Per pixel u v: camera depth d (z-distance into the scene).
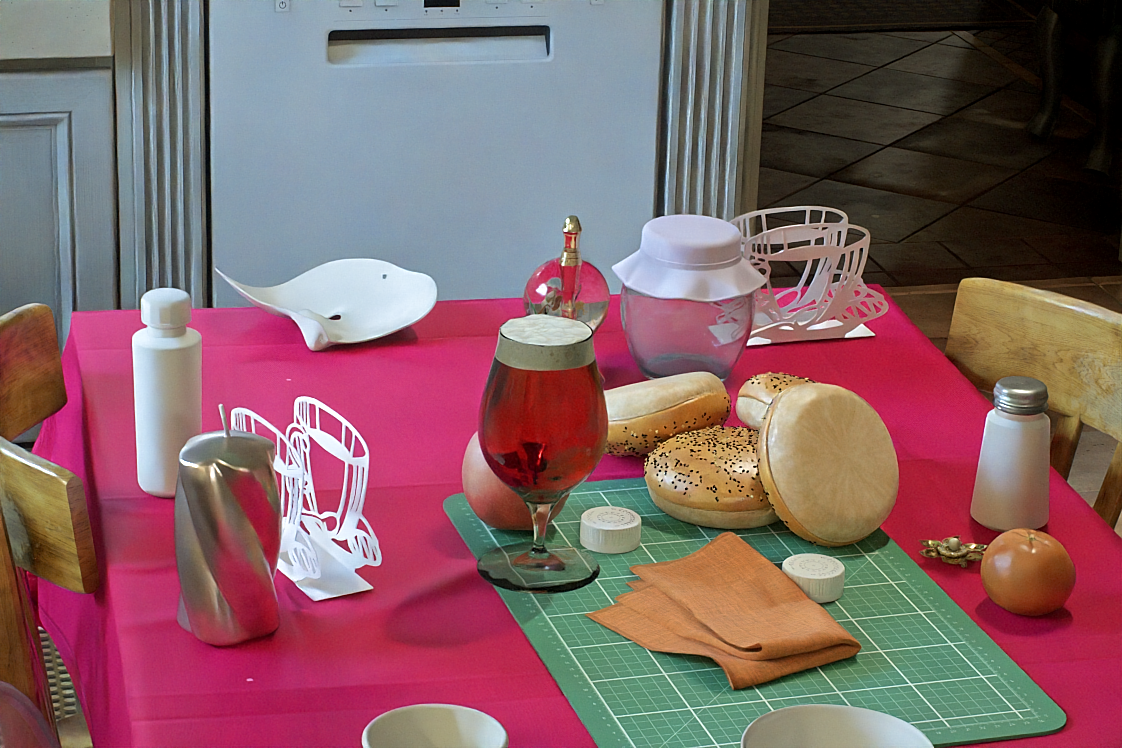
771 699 1.800
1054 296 2.376
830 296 2.559
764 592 1.921
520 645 1.867
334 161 3.673
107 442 2.172
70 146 3.581
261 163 3.650
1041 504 2.061
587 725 1.757
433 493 2.104
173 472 2.062
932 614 1.928
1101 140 5.696
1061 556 1.922
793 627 1.873
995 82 6.405
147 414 2.048
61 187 3.598
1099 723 1.789
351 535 1.956
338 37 3.650
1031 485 2.051
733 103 3.775
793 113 6.089
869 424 2.039
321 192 3.683
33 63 3.552
